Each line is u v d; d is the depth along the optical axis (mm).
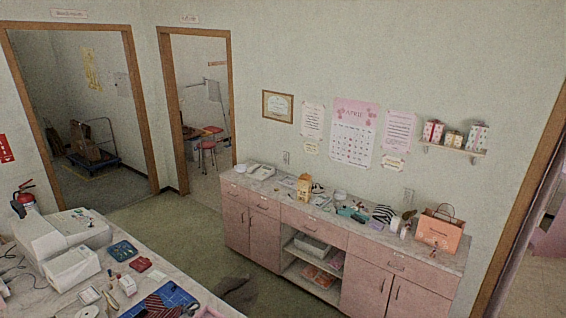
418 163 2087
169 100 3532
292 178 2692
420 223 1932
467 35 1698
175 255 3053
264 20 2433
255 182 2632
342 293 2337
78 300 1462
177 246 3175
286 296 2634
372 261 2069
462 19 1688
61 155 5169
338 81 2233
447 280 1795
